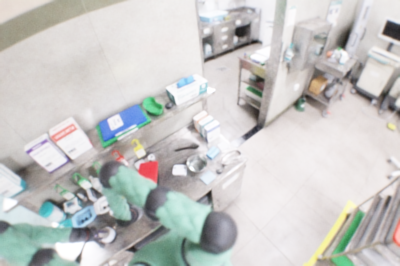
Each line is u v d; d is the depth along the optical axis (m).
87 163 0.812
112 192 0.556
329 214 1.647
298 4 1.497
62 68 0.714
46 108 0.754
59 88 0.750
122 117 0.969
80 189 1.138
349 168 1.978
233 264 1.461
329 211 1.669
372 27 2.480
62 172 0.774
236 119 2.793
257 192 1.942
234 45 4.513
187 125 1.492
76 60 0.737
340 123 2.521
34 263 0.320
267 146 2.374
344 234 1.330
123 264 1.117
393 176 1.778
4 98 0.597
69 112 0.844
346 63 2.205
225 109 2.984
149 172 1.182
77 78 0.784
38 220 1.819
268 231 1.635
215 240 0.396
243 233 1.653
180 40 1.024
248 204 1.858
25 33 0.538
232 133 2.598
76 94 0.822
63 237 0.581
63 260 0.367
